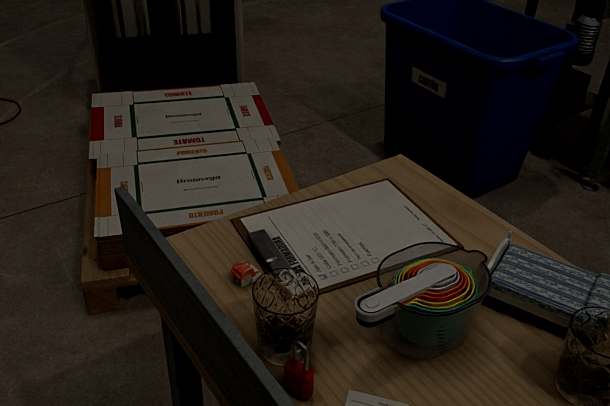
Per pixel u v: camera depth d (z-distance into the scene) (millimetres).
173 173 2216
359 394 764
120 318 2025
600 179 2798
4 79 3475
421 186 1151
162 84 2925
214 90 2891
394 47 2633
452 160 2590
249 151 2360
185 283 750
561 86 2727
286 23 4366
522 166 2872
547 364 814
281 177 2217
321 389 770
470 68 2315
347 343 832
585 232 2473
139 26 2886
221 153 2341
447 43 2334
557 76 2458
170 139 2504
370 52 3971
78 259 2256
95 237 1919
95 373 1843
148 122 2615
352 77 3648
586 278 877
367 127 3147
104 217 1992
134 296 2108
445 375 794
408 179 1169
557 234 2457
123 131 2545
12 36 4002
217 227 1031
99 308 2030
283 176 2222
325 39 4137
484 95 2318
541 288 857
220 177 2204
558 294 849
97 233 1932
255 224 1034
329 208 1078
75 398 1770
